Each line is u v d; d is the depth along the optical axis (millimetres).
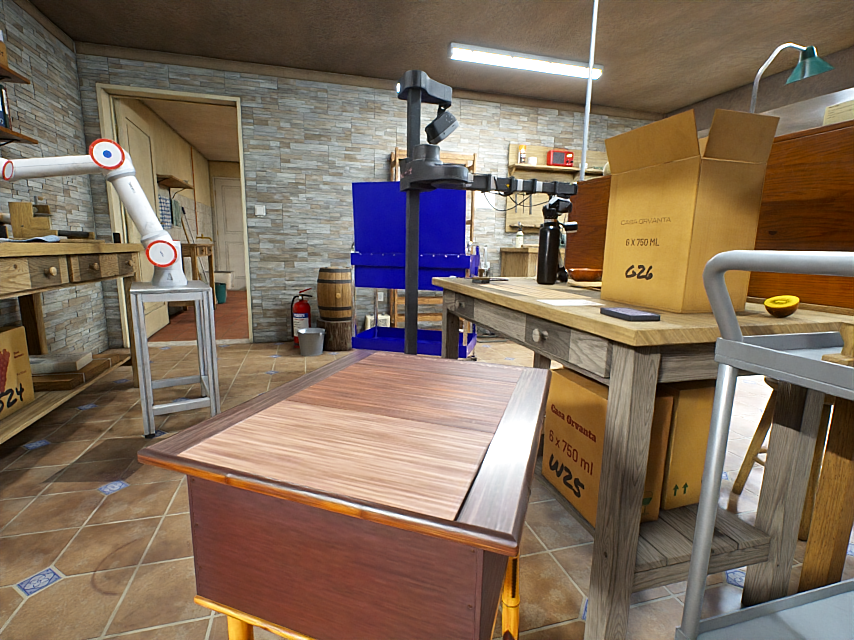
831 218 984
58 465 1669
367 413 496
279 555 393
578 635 973
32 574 1121
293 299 3635
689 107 4214
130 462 1699
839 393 487
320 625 390
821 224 1003
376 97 3706
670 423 1053
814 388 511
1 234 1458
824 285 1001
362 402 530
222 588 427
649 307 981
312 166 3670
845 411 989
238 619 419
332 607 381
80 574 1126
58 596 1054
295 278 3792
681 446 1060
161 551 1213
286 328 3844
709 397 1061
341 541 366
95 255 1969
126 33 2966
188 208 6073
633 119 4410
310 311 3662
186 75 3313
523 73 3521
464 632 339
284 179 3628
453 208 2437
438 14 2652
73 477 1584
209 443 415
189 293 1903
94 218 3313
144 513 1382
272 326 3809
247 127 3485
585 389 1027
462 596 334
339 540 366
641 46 3019
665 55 3151
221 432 439
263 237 3660
